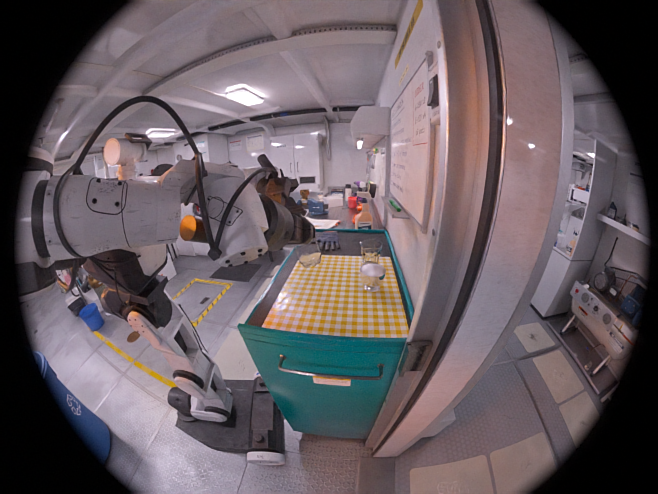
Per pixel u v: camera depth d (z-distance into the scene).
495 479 0.399
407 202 0.605
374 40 0.560
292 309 0.547
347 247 0.923
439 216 0.261
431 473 0.572
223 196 0.211
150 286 0.459
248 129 2.561
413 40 0.359
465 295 0.241
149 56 0.360
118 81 0.392
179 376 0.556
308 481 0.603
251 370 1.278
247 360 1.360
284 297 0.597
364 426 0.681
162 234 0.148
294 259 0.828
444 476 0.533
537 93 0.118
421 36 0.303
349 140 2.552
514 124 0.143
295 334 0.444
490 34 0.104
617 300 0.578
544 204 0.169
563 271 1.173
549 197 0.164
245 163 2.836
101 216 0.093
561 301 1.267
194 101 1.055
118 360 1.050
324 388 0.539
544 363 0.958
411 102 0.467
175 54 0.461
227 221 0.206
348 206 2.040
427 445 0.735
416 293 0.510
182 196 0.195
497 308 0.240
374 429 0.621
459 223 0.258
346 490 0.555
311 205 1.763
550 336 1.169
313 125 2.496
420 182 0.464
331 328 0.480
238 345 1.491
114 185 0.105
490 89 0.144
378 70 0.911
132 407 0.739
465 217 0.253
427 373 0.330
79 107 0.381
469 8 0.115
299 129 2.551
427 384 0.335
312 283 0.666
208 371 0.720
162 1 0.169
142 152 0.361
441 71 0.187
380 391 0.517
